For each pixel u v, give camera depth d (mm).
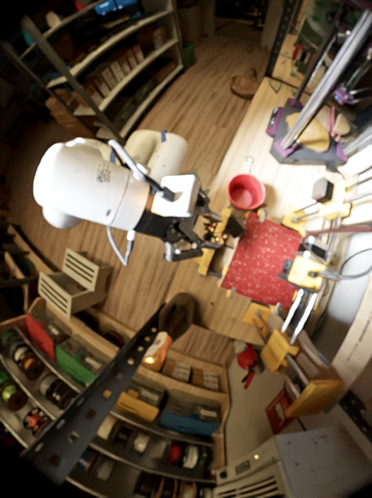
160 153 409
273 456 115
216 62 1392
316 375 179
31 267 1045
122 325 1169
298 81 575
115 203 157
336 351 376
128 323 1236
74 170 117
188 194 145
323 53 202
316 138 469
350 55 89
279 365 224
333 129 509
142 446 334
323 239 529
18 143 1370
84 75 860
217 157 1307
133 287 1254
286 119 473
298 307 481
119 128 1209
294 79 575
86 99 622
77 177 121
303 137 469
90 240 1275
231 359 1193
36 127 1389
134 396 594
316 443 117
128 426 471
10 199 1319
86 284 1007
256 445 327
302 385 399
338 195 249
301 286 228
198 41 1443
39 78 306
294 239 430
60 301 753
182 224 243
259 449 156
